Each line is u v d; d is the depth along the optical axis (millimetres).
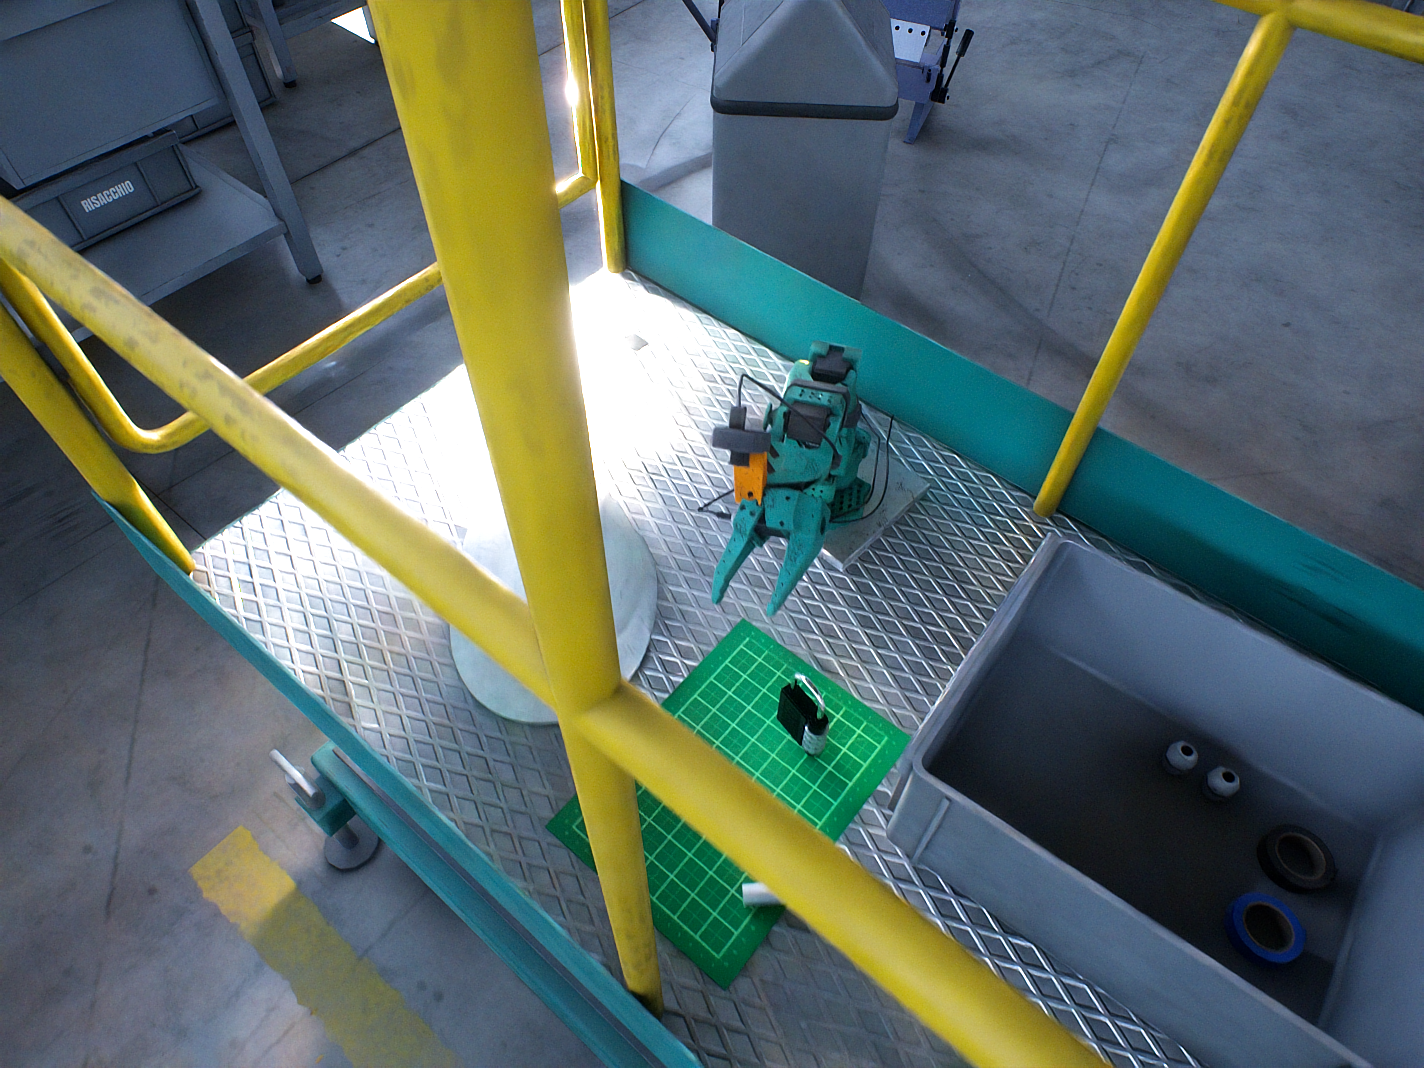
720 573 778
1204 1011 740
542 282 192
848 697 991
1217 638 878
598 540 274
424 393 1253
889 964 290
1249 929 860
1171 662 934
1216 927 861
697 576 1083
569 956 773
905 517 1139
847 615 1055
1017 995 285
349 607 1050
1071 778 941
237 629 880
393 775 794
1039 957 847
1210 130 762
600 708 337
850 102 1927
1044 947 841
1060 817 917
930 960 288
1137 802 928
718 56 1973
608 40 1147
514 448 227
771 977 832
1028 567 892
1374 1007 758
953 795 757
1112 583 912
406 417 1222
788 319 1259
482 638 360
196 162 2533
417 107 161
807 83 1901
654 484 1163
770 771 941
